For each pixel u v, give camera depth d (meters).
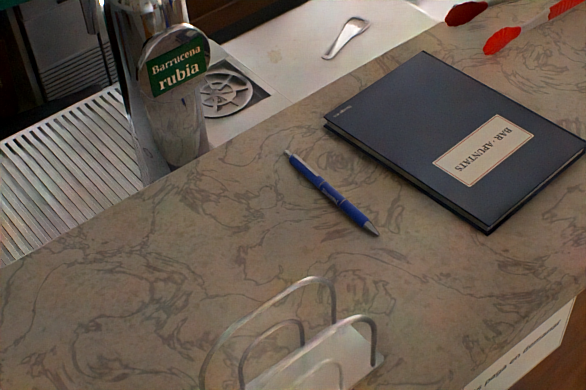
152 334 0.716
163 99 0.810
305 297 0.734
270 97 1.176
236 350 0.701
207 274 0.756
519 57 0.943
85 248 0.783
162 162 0.881
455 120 0.857
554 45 0.955
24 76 2.402
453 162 0.817
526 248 0.760
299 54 1.291
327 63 1.273
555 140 0.831
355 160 0.845
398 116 0.865
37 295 0.749
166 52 0.779
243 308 0.729
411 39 0.974
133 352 0.704
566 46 0.953
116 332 0.719
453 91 0.887
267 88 1.190
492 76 0.923
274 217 0.799
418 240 0.772
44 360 0.703
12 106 2.406
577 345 1.261
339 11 1.361
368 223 0.776
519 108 0.865
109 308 0.736
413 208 0.798
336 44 1.300
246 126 1.138
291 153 0.845
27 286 0.756
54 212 1.086
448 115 0.863
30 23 2.265
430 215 0.792
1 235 1.025
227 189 0.826
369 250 0.767
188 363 0.695
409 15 1.346
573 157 0.828
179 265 0.765
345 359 0.686
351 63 1.270
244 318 0.609
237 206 0.810
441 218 0.788
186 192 0.826
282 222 0.794
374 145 0.838
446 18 0.971
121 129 1.187
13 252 1.006
